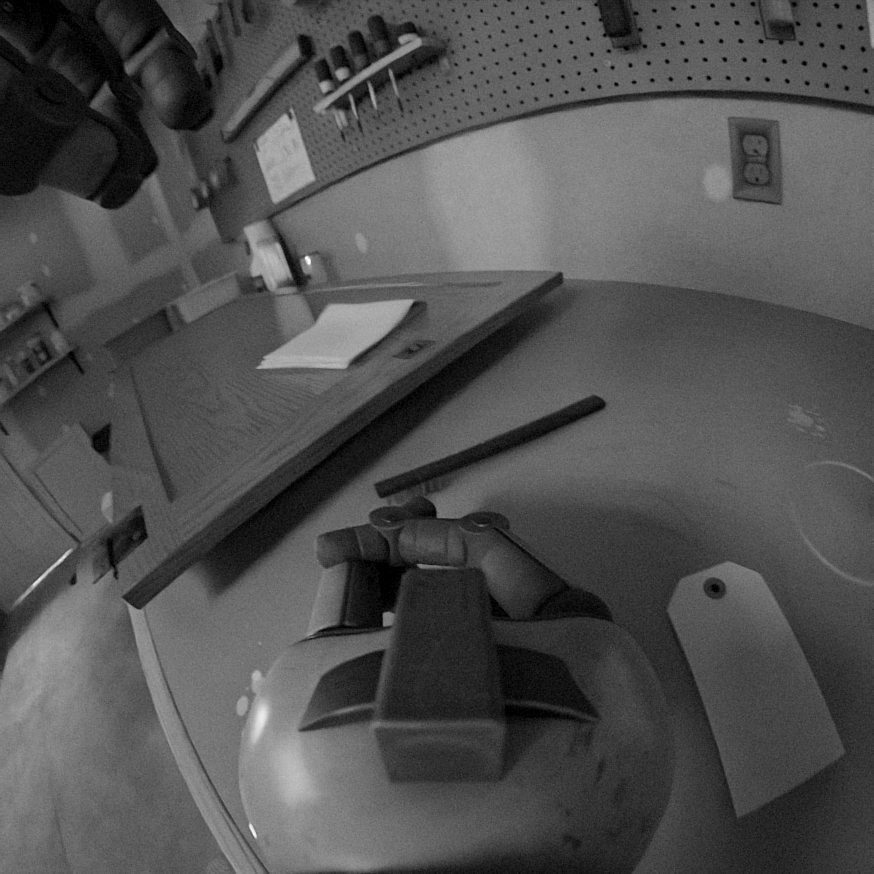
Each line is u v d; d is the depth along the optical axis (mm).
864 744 52
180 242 1964
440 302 442
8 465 1405
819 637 101
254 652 183
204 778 120
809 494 160
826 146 189
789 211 280
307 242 1039
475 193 596
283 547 248
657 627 144
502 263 660
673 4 182
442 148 570
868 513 129
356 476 293
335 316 472
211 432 313
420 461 288
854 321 280
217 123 892
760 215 314
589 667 53
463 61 405
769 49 152
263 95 657
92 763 693
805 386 232
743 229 343
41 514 1627
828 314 308
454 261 734
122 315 1834
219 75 721
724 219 355
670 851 64
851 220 218
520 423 295
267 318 680
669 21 204
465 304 396
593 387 310
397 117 551
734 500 181
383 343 371
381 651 55
